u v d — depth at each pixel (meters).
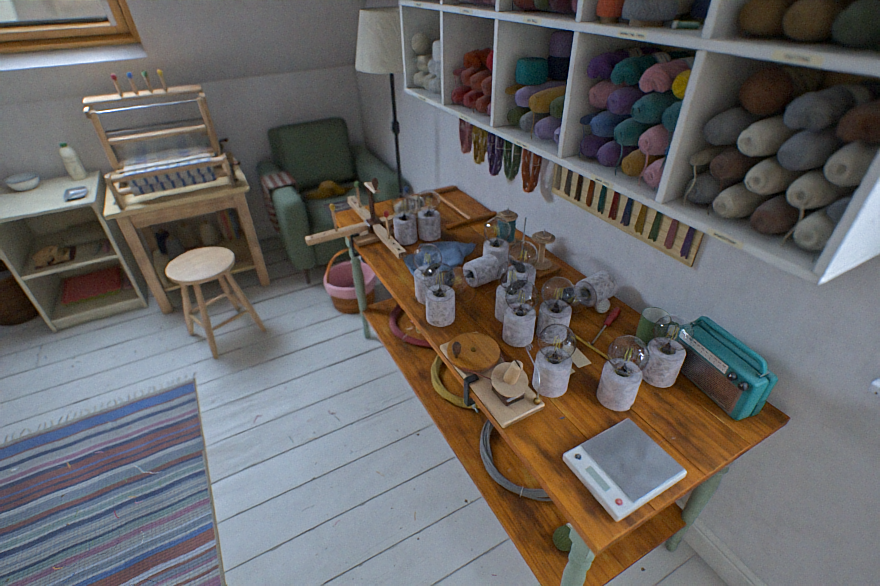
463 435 1.751
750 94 0.815
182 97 2.742
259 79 2.889
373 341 2.488
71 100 2.505
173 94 2.451
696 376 1.207
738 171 0.880
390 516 1.704
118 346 2.491
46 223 2.711
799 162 0.764
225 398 2.180
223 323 2.376
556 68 1.364
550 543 1.424
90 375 2.321
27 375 2.326
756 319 1.164
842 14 0.664
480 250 1.814
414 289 1.608
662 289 1.397
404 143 2.786
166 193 2.465
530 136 1.385
